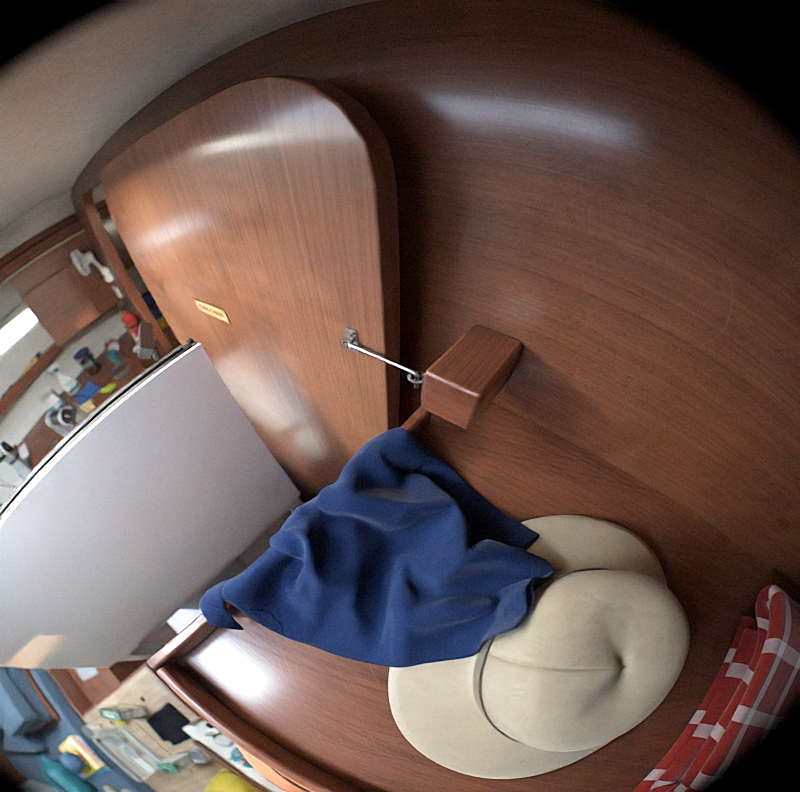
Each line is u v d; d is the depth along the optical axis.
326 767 0.146
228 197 0.267
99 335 1.783
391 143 0.198
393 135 0.190
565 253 0.201
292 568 0.271
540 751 0.121
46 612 0.374
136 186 0.340
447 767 0.136
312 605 0.248
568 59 0.056
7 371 1.225
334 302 0.318
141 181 0.321
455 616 0.215
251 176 0.226
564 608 0.160
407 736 0.166
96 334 1.759
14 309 1.124
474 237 0.242
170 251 0.454
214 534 0.764
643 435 0.268
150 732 0.604
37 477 0.323
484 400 0.278
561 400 0.321
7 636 0.275
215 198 0.279
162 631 1.372
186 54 0.102
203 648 0.233
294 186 0.215
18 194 0.343
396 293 0.285
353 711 0.192
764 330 0.109
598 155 0.116
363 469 0.310
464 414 0.289
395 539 0.295
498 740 0.140
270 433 0.987
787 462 0.131
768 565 0.176
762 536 0.181
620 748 0.101
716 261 0.112
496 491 0.325
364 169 0.171
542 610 0.172
